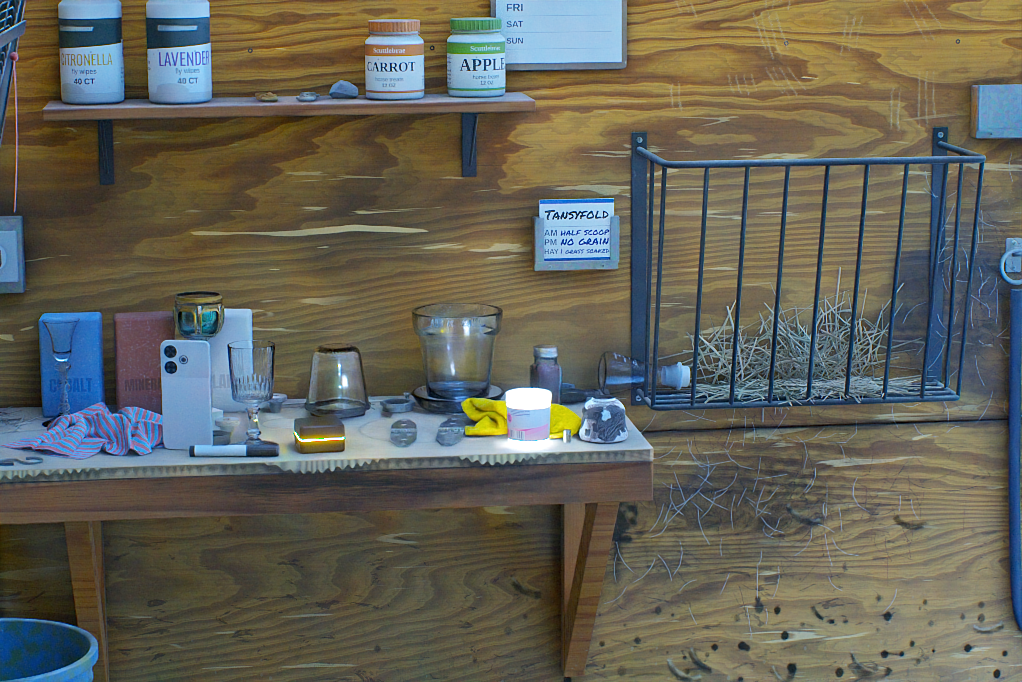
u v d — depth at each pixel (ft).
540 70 12.948
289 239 12.946
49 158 12.709
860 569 13.692
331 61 12.801
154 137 12.758
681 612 13.606
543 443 11.876
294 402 13.005
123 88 12.436
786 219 13.267
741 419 13.443
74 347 12.578
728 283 13.292
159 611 13.229
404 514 13.302
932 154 13.293
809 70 13.131
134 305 12.907
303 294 13.010
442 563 13.380
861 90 13.187
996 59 13.250
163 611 13.232
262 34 12.730
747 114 13.133
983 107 13.118
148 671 13.283
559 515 13.413
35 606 13.138
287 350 13.054
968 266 13.444
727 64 13.069
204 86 12.322
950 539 13.728
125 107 12.165
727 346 13.356
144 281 12.890
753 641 13.691
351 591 13.344
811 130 13.193
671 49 13.016
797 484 13.553
